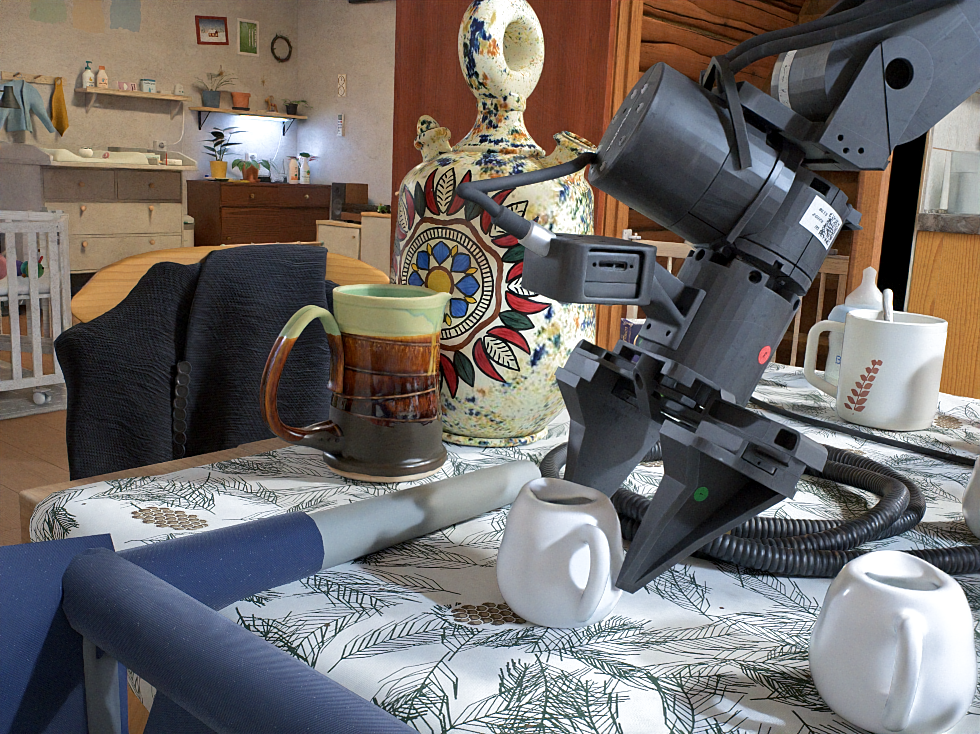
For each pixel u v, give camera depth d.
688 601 0.471
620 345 0.463
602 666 0.404
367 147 7.054
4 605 0.372
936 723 0.352
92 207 5.780
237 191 6.710
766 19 4.079
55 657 0.391
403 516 0.513
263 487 0.608
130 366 1.122
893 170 2.338
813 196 0.430
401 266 0.695
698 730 0.360
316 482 0.622
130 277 1.164
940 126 2.324
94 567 0.390
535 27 0.709
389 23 6.763
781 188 0.425
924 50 0.412
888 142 0.418
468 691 0.372
